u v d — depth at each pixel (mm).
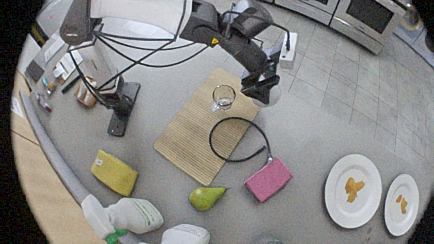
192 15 282
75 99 619
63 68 696
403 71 1831
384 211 428
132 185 478
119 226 283
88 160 518
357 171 489
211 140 543
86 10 207
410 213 394
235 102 590
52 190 319
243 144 541
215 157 523
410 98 1651
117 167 481
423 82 1775
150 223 367
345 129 551
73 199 381
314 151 527
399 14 1205
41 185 287
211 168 511
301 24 2069
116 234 244
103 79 404
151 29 2070
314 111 579
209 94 603
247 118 568
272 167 479
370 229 410
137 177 502
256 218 457
